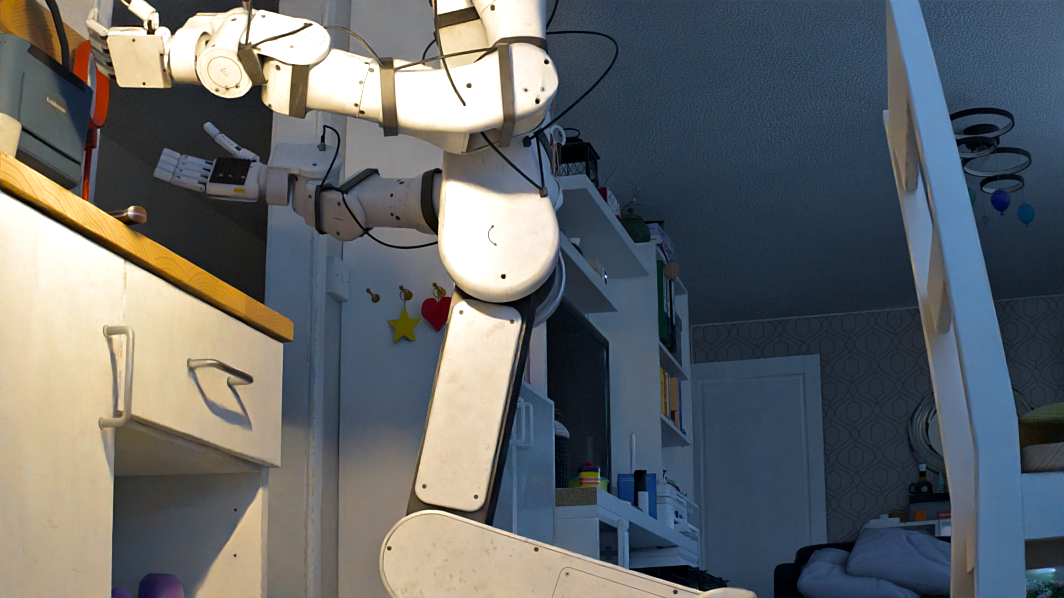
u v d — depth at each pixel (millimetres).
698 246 6899
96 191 5347
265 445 1993
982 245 6902
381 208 2240
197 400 1812
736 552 7766
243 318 1960
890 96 1397
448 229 1903
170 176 2286
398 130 1824
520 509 3634
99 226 1596
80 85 2080
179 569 2021
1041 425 1056
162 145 5548
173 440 1790
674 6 4461
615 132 5489
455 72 1785
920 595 5926
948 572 5846
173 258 1762
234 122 5341
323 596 3161
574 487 4233
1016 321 7844
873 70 4911
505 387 1898
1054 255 7071
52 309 1506
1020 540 1019
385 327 3360
